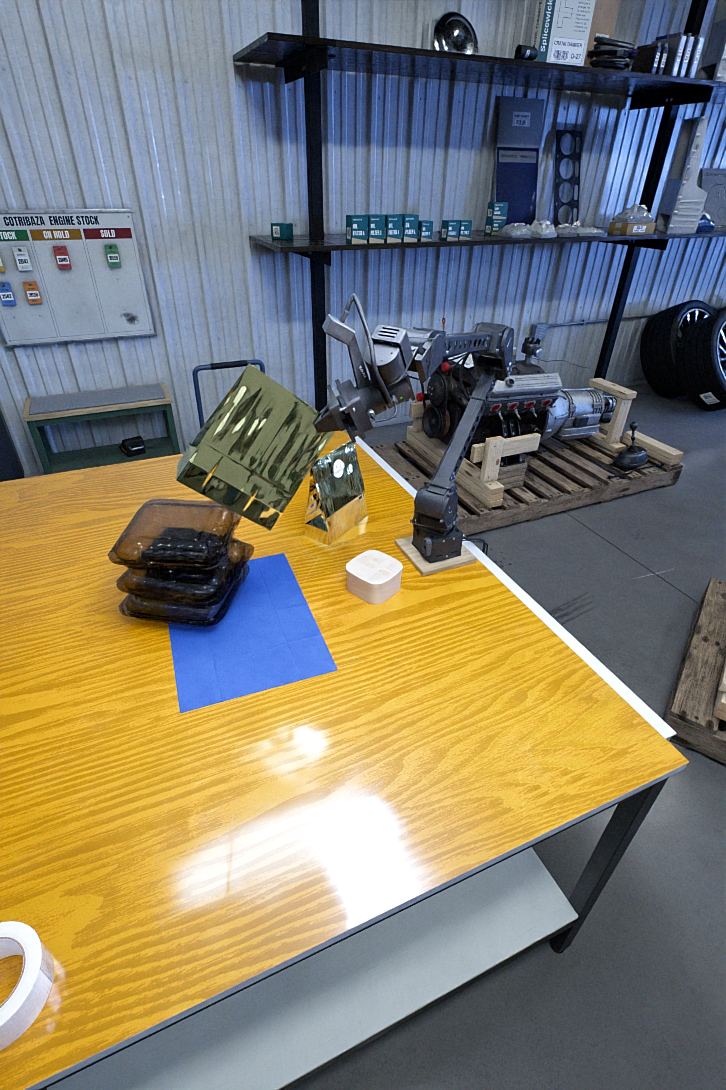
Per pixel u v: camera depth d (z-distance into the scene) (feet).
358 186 10.557
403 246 9.469
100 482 5.464
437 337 2.934
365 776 2.837
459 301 12.761
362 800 2.728
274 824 2.621
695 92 10.607
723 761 5.800
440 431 9.686
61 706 3.180
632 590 8.329
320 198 9.323
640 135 12.429
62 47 7.972
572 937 4.265
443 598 4.039
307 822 2.631
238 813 2.664
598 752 2.974
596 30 9.941
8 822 2.611
